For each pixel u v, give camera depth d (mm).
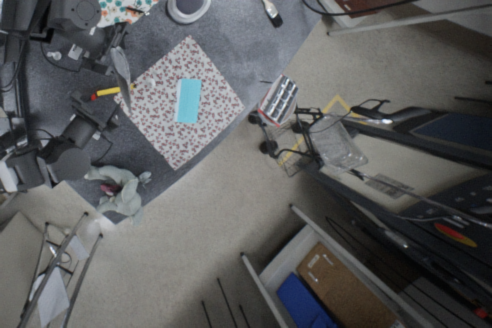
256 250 1617
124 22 379
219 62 726
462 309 1450
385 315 1322
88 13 273
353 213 1471
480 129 1488
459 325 1432
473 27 1599
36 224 1624
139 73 724
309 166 1516
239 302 1599
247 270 1609
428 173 1221
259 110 1021
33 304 981
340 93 1683
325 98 1680
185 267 1608
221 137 715
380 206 1165
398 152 1318
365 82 1688
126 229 1627
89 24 275
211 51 728
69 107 719
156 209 1638
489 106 1683
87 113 357
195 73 723
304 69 1692
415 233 1083
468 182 1140
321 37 1706
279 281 1425
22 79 722
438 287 1410
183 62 725
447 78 1692
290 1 738
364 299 1323
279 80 1028
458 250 1041
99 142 714
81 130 360
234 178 1650
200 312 1594
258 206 1635
